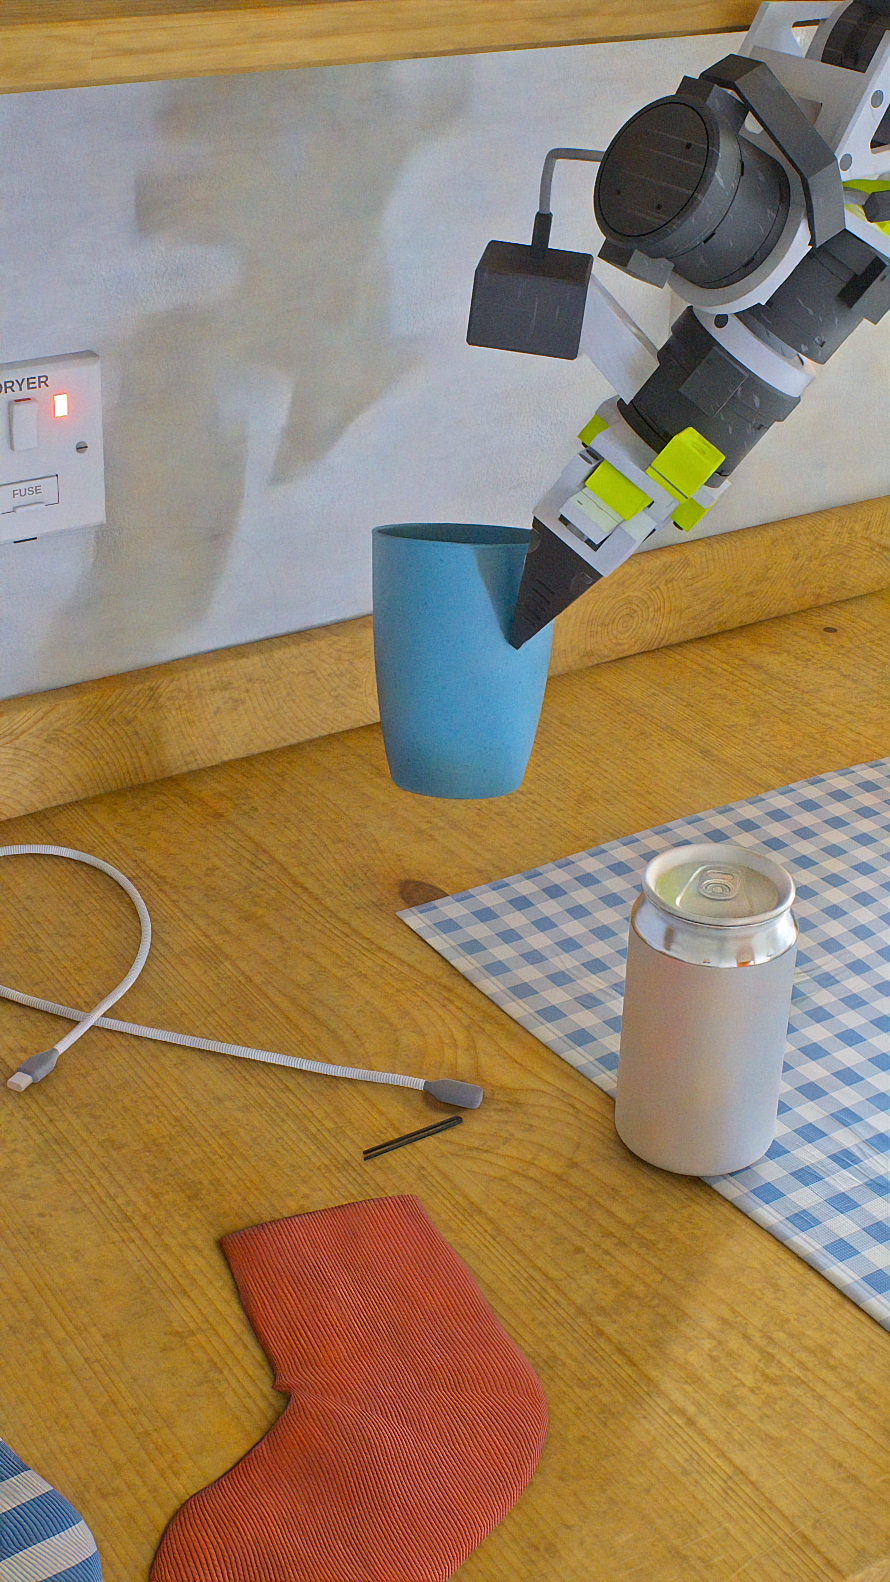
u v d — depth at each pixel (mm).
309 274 1129
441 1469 752
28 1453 758
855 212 875
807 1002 1020
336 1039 981
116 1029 978
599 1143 923
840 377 1375
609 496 897
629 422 932
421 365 1192
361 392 1178
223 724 1192
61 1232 860
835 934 1073
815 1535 739
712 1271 855
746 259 858
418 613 957
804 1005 1018
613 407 938
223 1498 739
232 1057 966
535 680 978
